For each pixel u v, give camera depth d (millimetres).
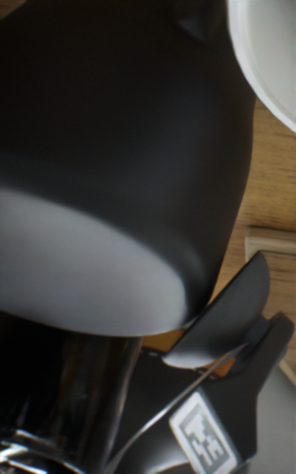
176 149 145
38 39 148
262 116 263
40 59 144
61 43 147
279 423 281
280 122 265
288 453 273
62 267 153
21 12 161
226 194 161
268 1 131
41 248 146
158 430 380
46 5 160
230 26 113
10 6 238
